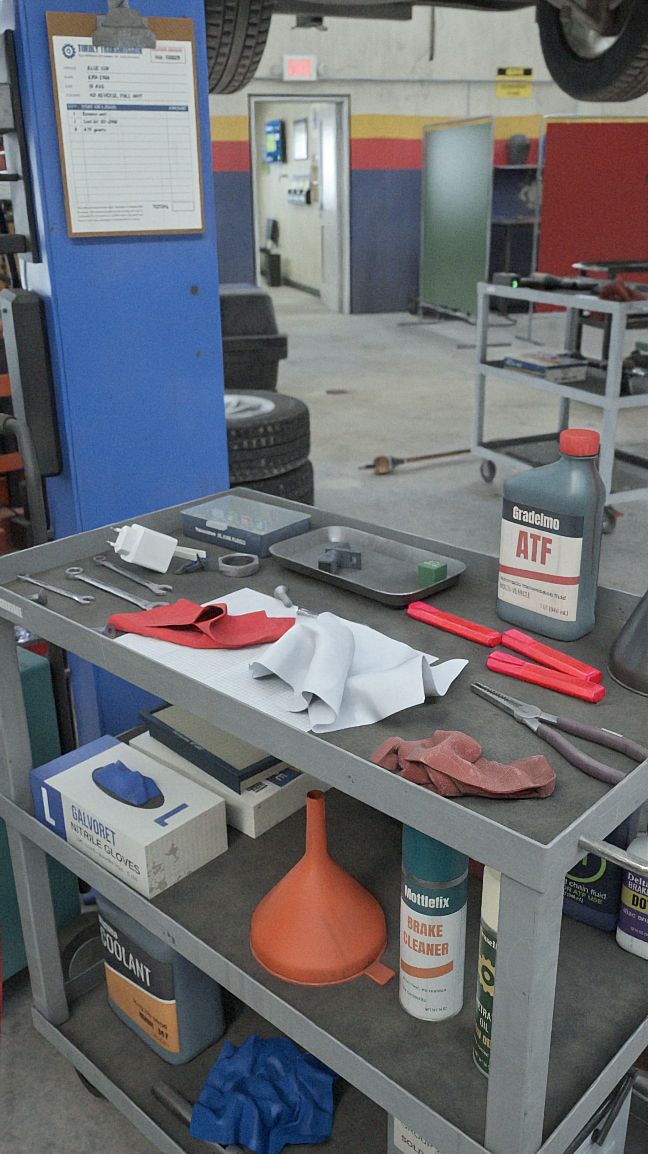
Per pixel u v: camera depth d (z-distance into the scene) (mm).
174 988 1348
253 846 1266
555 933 744
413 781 814
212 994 1402
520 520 1066
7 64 1579
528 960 735
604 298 3649
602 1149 1128
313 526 1430
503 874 729
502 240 10551
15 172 1679
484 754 865
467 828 735
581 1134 1067
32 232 1655
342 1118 1319
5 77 1615
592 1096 887
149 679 983
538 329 9196
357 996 1030
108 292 1670
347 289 10296
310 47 9399
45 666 1521
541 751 868
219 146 9491
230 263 9895
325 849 1066
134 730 1481
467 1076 936
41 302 1698
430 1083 930
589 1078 932
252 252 9914
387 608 1164
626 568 3535
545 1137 876
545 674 973
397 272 10372
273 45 9309
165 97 1590
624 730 899
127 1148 1434
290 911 1062
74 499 1762
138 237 1661
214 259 1727
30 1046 1607
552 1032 983
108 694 1915
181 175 1640
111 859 1212
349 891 1076
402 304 10506
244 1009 1496
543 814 782
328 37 9410
